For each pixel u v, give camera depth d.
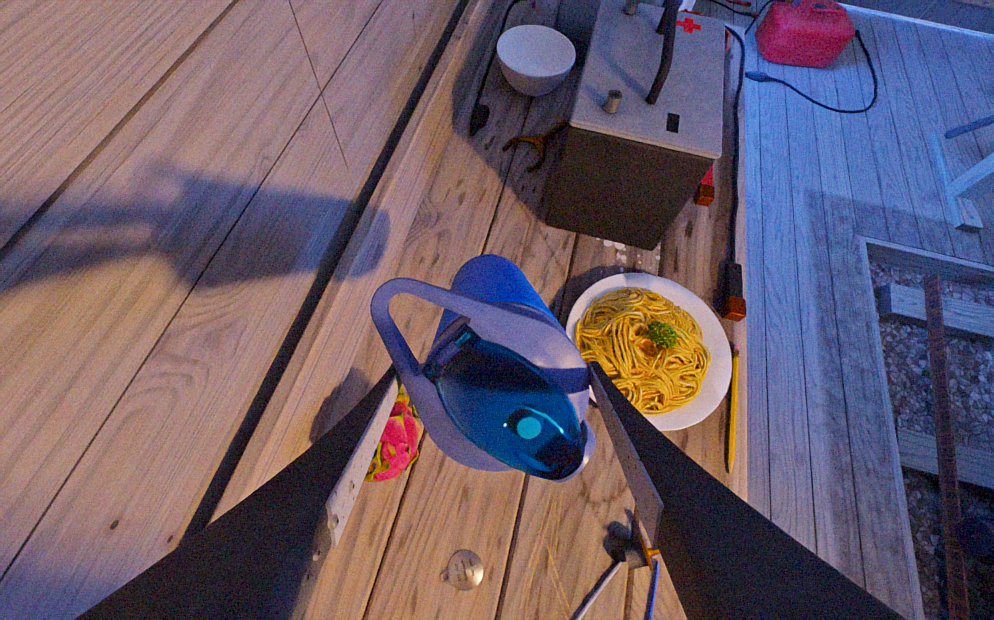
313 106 0.404
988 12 2.501
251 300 0.385
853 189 1.985
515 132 0.759
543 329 0.166
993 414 1.741
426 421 0.171
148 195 0.261
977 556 1.411
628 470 0.127
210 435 0.376
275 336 0.438
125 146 0.242
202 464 0.376
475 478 0.507
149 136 0.253
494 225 0.669
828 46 2.238
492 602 0.455
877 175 2.038
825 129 2.154
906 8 2.576
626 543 0.487
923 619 1.254
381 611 0.446
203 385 0.351
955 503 1.529
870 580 1.288
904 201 1.972
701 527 0.095
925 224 1.919
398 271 0.623
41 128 0.200
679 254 0.666
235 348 0.380
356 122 0.492
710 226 0.693
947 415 1.632
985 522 1.423
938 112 2.266
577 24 0.782
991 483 1.593
